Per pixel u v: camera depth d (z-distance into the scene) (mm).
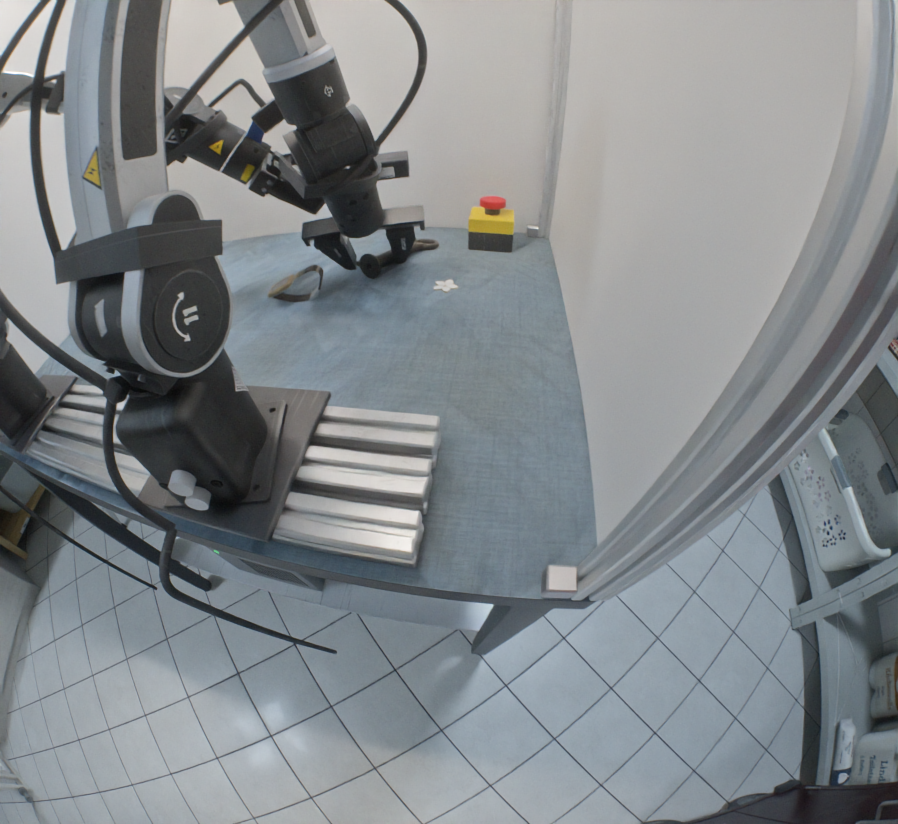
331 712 722
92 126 68
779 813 216
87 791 338
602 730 673
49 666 601
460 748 670
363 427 270
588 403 299
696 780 515
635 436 194
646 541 127
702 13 61
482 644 576
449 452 286
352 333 389
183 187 535
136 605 844
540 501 257
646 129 156
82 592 828
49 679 568
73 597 806
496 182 521
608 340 254
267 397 277
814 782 343
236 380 207
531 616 310
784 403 63
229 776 554
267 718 690
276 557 228
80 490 252
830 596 628
